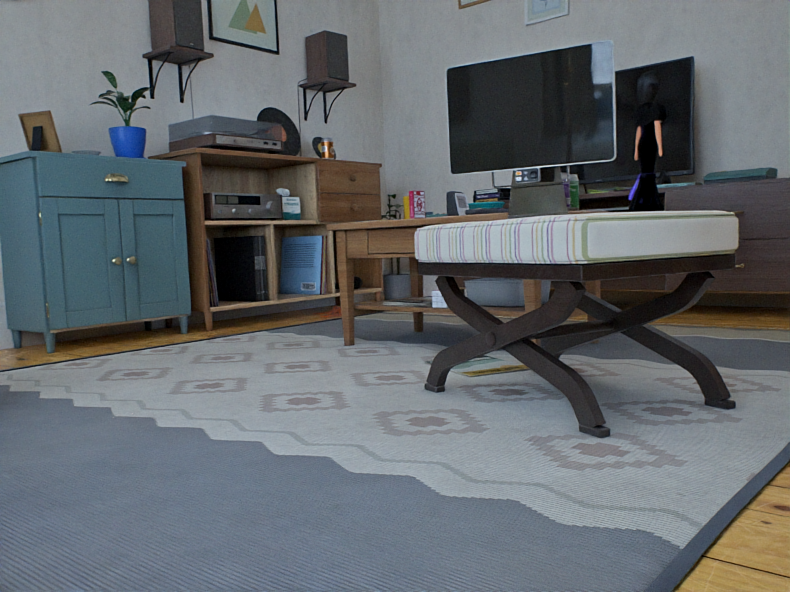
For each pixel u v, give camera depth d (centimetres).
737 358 203.9
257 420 153.5
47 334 274.4
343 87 420.1
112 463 126.8
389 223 237.3
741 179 308.5
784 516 93.7
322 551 86.9
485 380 185.8
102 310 287.5
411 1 450.8
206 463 124.5
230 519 98.5
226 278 362.2
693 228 137.8
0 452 137.5
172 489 111.7
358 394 175.7
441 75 441.1
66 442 142.5
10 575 84.3
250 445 134.6
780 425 134.2
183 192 327.2
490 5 415.1
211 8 368.2
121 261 290.3
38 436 147.9
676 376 182.2
